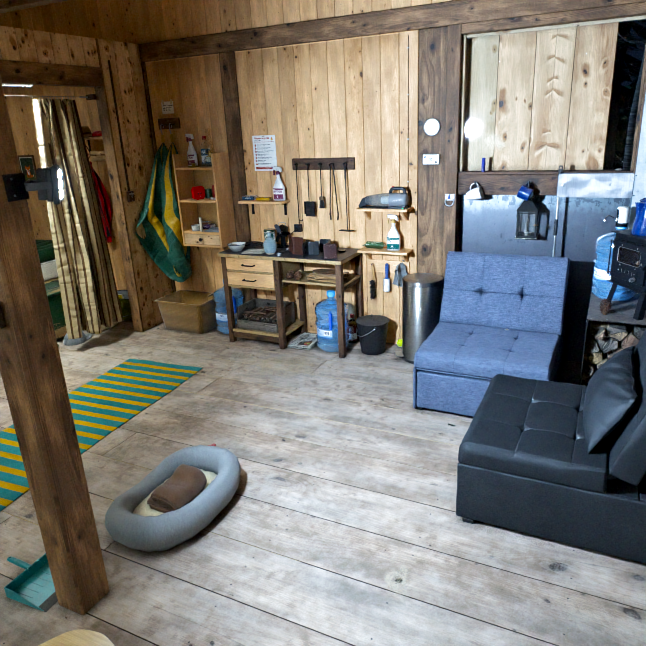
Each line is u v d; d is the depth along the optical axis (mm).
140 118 4960
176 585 2311
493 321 3802
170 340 5011
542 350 3379
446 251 4227
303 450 3222
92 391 4080
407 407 3645
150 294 5294
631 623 2040
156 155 4971
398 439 3287
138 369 4417
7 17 5445
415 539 2499
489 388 2981
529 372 3185
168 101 4931
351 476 2965
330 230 4631
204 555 2466
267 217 4856
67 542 2074
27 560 2488
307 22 4154
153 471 2916
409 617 2110
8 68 3844
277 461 3129
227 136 4748
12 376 1889
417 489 2835
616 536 2288
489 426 2590
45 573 2404
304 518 2666
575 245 3943
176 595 2262
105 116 4654
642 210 3176
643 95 3399
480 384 3333
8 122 1709
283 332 4642
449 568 2329
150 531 2430
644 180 3527
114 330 5335
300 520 2654
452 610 2130
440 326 3851
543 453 2365
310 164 4498
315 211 4637
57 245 4528
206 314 5109
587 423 2391
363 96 4173
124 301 5514
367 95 4157
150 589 2298
